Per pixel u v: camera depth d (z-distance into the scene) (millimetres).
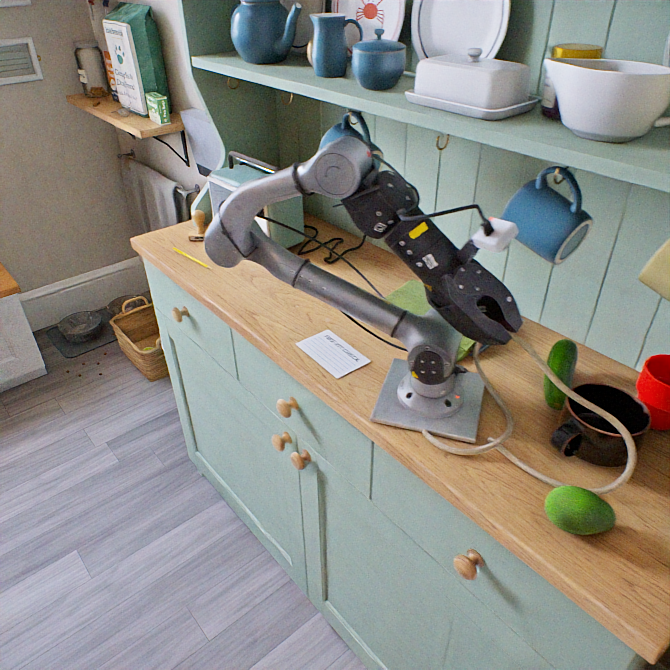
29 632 1479
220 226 813
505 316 737
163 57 1905
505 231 624
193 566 1631
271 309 1131
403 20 1051
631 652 632
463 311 722
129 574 1612
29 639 1464
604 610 619
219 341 1249
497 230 632
